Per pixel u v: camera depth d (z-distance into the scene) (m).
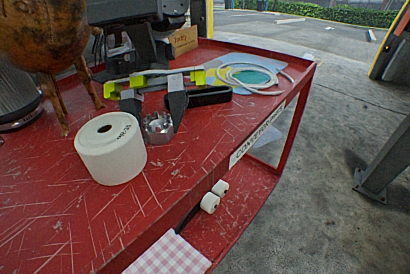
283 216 0.914
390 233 0.765
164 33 0.252
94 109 0.385
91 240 0.167
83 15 0.240
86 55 3.356
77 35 0.244
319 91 2.074
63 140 0.301
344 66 2.957
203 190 0.216
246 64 0.572
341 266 0.677
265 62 0.591
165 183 0.231
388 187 0.976
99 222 0.185
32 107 0.333
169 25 0.218
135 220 0.190
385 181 0.870
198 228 0.698
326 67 2.832
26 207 0.192
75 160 0.262
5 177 0.230
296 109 0.652
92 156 0.189
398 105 1.826
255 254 0.769
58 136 0.311
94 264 0.127
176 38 0.626
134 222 0.188
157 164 0.256
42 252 0.153
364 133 1.424
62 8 0.203
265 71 0.508
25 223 0.176
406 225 0.790
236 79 0.439
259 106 0.371
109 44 0.465
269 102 0.383
